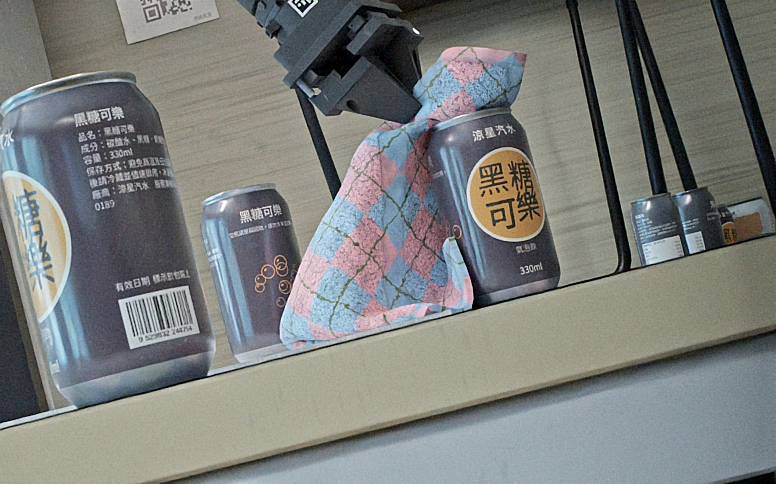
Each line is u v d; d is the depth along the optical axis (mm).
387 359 413
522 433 421
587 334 409
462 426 422
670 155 2157
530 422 421
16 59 1979
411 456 423
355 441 425
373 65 912
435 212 959
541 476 421
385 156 921
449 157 909
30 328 1692
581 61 2041
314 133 1736
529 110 2178
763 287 405
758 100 2140
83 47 2249
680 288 407
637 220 1539
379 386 414
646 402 418
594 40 2164
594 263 2174
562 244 2179
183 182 2239
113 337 537
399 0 2100
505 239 900
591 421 419
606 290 408
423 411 413
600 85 2165
